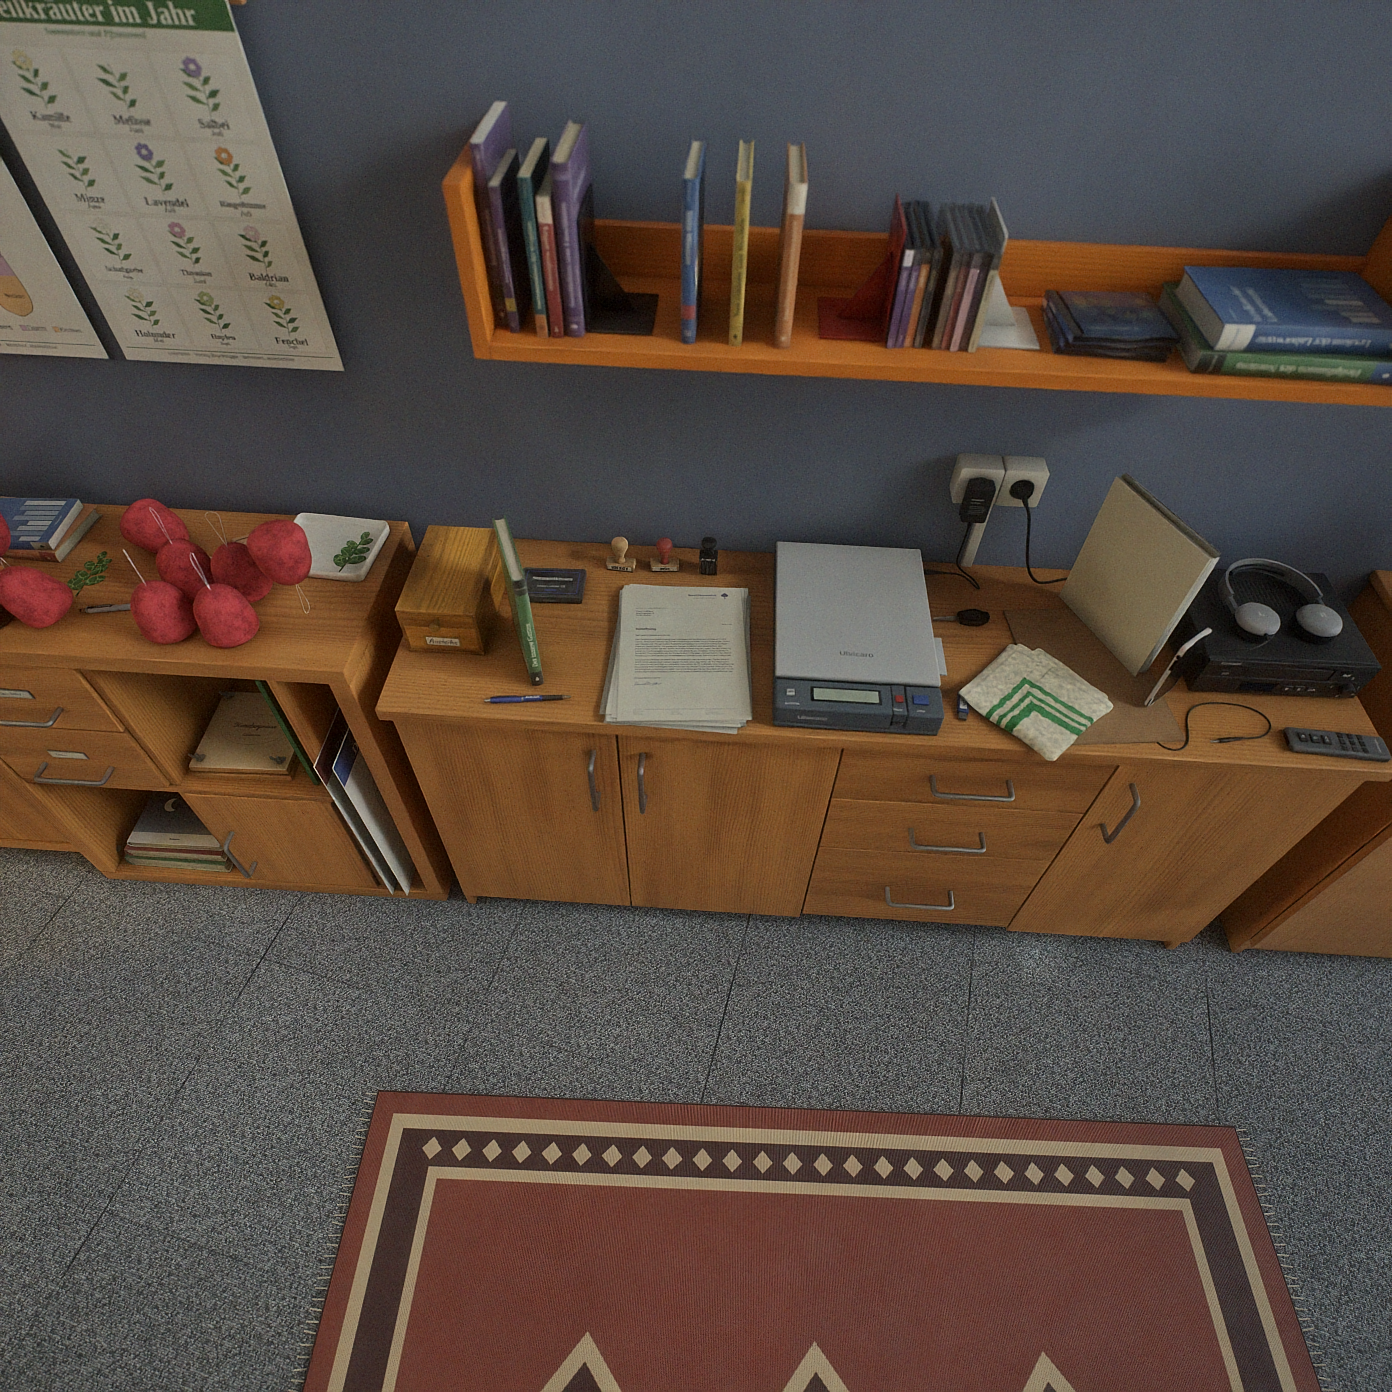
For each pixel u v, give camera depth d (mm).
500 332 1131
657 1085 1746
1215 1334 1502
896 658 1390
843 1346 1480
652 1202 1610
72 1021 1800
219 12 1023
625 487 1542
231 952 1901
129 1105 1701
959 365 1104
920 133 1093
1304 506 1487
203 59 1061
